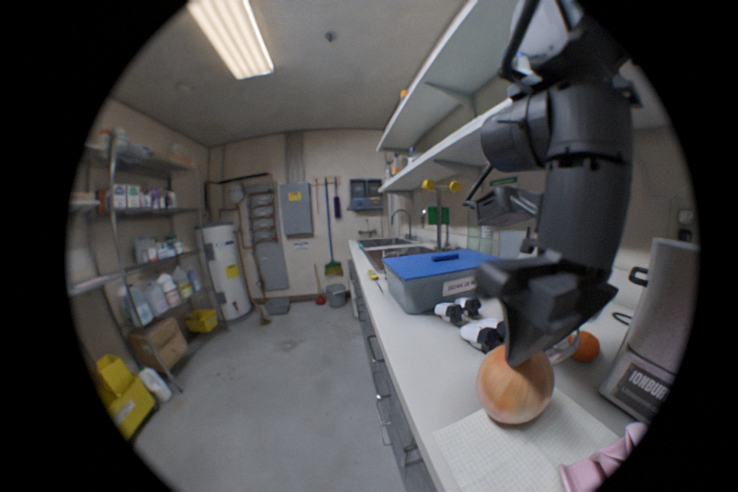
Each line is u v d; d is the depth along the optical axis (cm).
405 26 55.7
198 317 125.8
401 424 29.1
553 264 7.4
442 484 6.6
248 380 90.4
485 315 31.1
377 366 59.4
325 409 79.4
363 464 48.4
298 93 113.0
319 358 124.4
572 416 7.8
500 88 45.1
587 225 5.4
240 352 117.2
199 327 111.2
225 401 67.5
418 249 114.8
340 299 210.4
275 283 213.3
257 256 200.5
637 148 11.9
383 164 219.3
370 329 67.8
